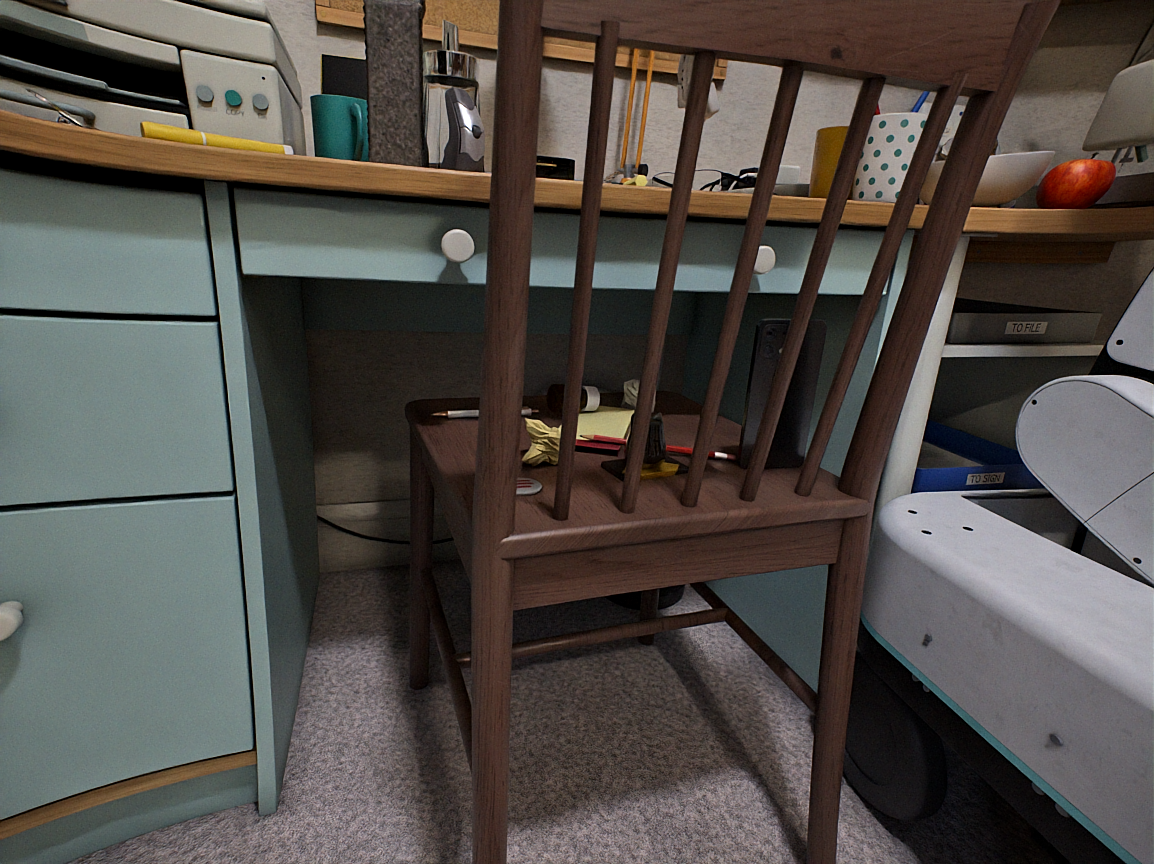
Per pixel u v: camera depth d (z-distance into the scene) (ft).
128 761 2.356
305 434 3.571
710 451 2.333
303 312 3.642
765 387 2.179
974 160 1.683
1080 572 2.220
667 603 4.040
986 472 3.388
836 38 1.391
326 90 3.336
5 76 2.265
